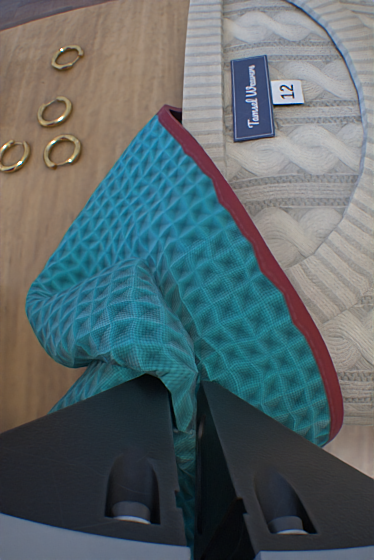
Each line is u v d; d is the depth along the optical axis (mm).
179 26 251
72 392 138
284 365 126
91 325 120
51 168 228
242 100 167
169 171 162
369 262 136
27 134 242
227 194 145
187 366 104
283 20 180
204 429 105
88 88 245
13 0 1754
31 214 224
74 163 229
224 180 146
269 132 158
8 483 57
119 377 122
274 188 151
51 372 197
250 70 170
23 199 228
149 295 121
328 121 157
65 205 222
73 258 184
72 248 185
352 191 146
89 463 68
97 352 116
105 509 61
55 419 79
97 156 228
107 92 242
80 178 226
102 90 243
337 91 162
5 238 222
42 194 227
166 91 235
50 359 199
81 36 262
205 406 105
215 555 73
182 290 140
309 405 128
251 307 131
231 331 129
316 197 148
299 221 147
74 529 51
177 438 110
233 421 95
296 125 159
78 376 195
